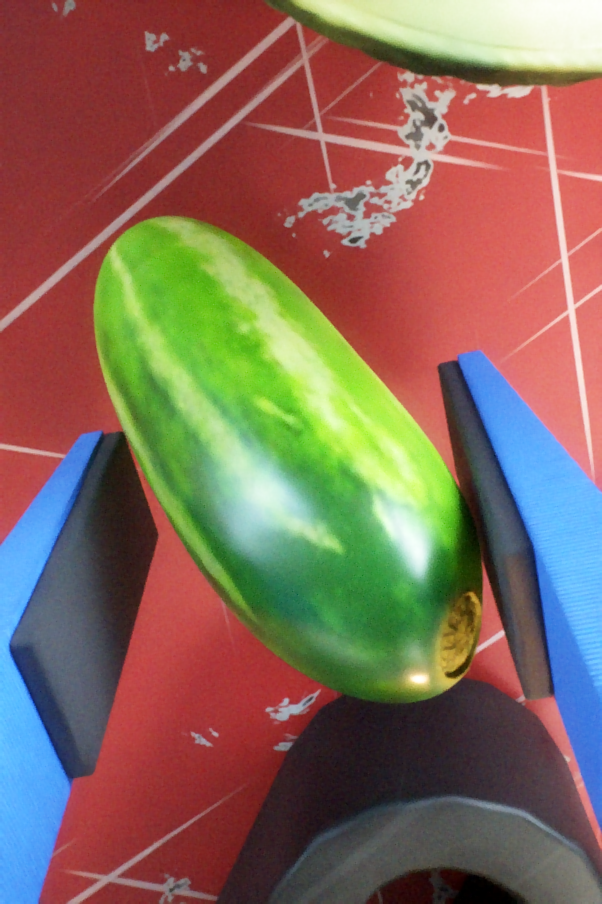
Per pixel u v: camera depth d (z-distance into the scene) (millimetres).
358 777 93
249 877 104
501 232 97
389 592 60
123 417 78
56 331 102
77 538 71
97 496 77
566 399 101
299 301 79
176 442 70
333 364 71
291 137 96
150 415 73
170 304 77
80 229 99
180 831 118
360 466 63
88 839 119
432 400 102
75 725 63
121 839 119
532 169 95
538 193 96
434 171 96
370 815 87
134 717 114
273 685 112
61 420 105
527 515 58
